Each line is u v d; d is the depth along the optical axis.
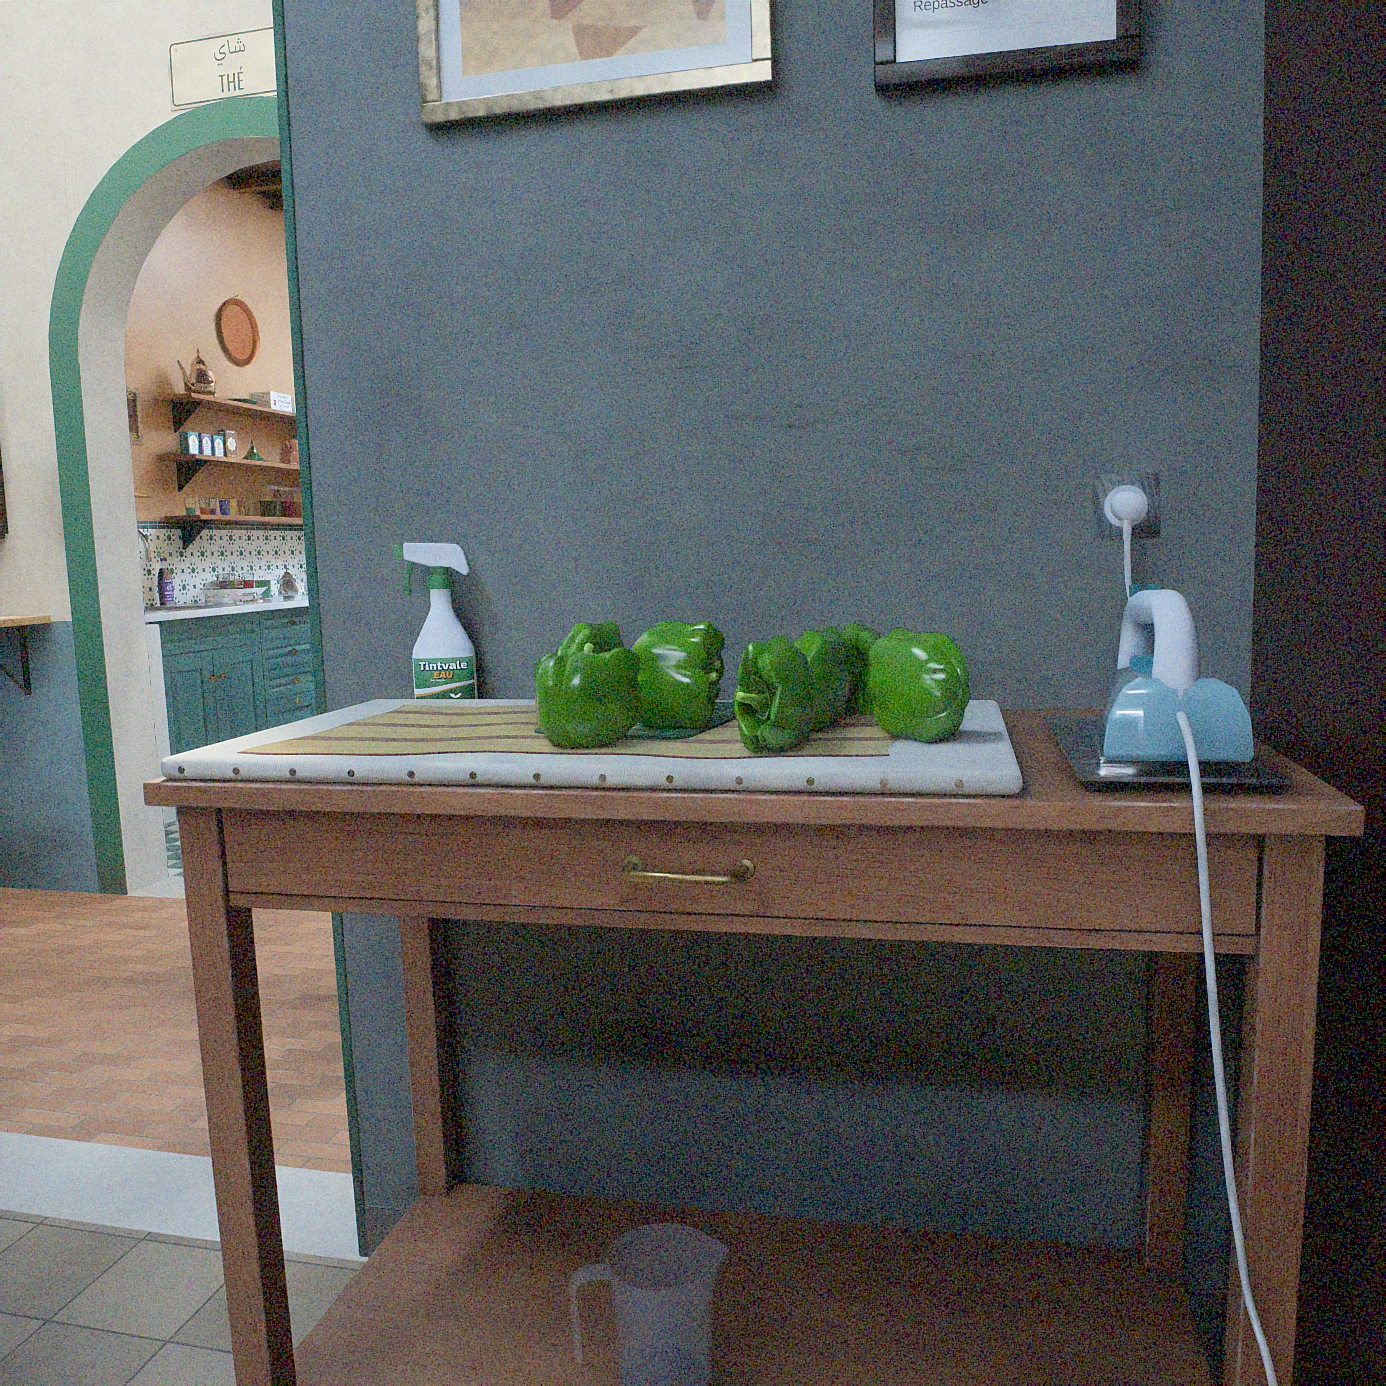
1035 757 1.057
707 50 1.349
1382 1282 0.894
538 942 1.562
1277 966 0.875
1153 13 1.246
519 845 1.008
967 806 0.892
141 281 5.087
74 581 3.512
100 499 3.506
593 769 0.968
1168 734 0.899
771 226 1.369
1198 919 0.887
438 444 1.499
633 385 1.432
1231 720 0.887
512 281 1.448
